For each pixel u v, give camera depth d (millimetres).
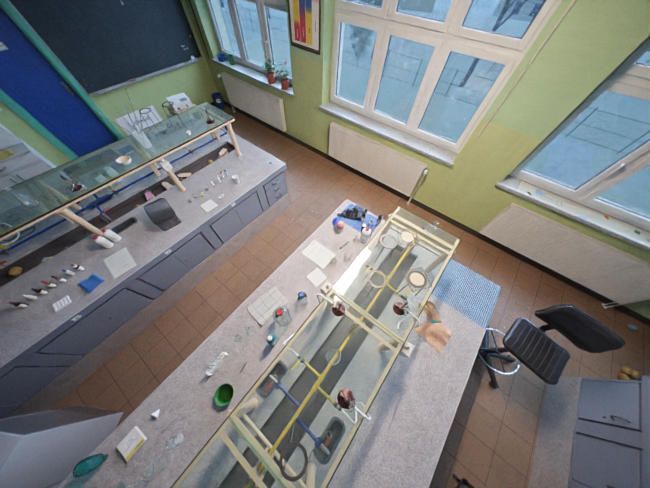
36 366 1892
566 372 2440
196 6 3817
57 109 3490
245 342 1732
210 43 4261
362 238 2188
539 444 2089
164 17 3805
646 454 1481
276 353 1694
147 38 3782
